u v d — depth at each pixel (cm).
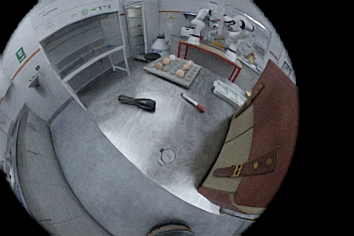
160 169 24.4
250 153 8.8
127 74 211.8
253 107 14.7
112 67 228.8
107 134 32.4
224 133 27.8
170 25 160.4
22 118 53.2
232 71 97.2
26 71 53.6
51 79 113.2
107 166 99.5
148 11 121.9
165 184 21.5
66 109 165.5
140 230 46.1
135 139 30.7
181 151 26.9
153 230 41.7
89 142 119.5
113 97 43.4
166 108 37.1
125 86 47.4
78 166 97.3
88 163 101.0
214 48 94.9
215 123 30.9
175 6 108.1
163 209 64.7
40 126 100.1
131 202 72.4
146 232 43.7
